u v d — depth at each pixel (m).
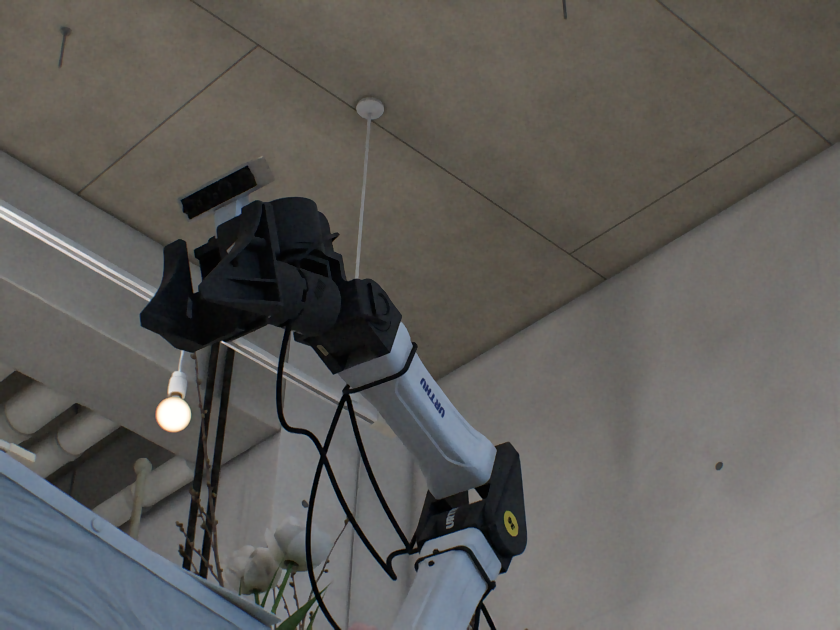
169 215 5.588
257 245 1.530
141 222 5.619
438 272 5.758
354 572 5.635
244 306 1.497
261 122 5.253
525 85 5.098
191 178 5.452
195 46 5.021
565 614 5.150
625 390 5.428
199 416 5.650
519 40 4.963
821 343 4.886
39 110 5.239
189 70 5.095
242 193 1.587
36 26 4.974
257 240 1.528
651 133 5.229
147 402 5.602
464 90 5.123
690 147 5.267
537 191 5.444
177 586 1.107
